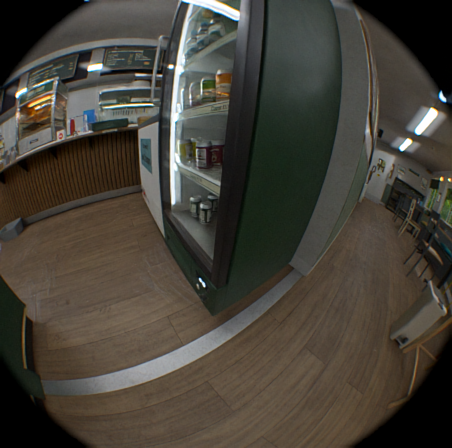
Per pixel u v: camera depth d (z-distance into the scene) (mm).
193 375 410
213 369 442
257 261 576
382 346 352
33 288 433
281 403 290
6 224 570
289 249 789
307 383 348
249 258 517
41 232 882
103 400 189
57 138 828
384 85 654
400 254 1162
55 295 497
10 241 573
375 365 274
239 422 232
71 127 1139
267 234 510
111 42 670
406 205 2688
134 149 1578
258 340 565
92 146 1212
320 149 479
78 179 1271
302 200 574
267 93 228
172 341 528
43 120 621
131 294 690
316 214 779
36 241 764
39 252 687
